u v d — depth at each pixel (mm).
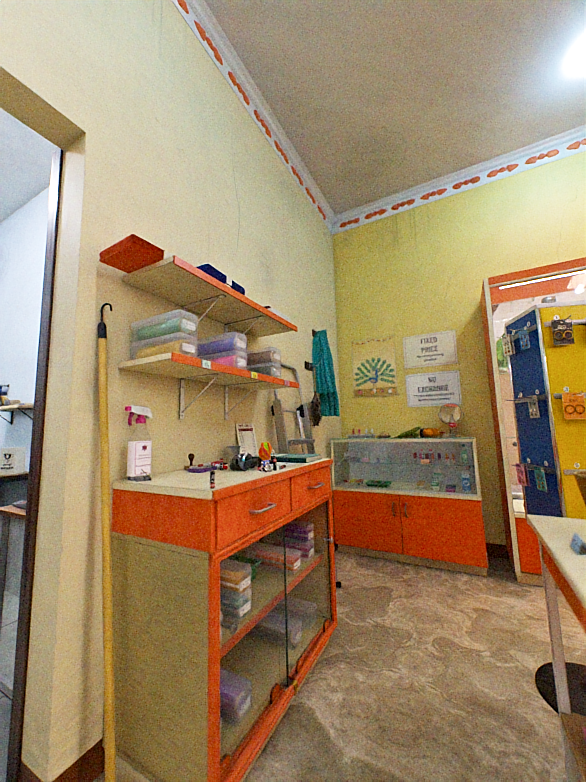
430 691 1254
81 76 1113
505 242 2666
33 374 2693
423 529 2352
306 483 1388
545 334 1248
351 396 3181
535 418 1306
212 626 834
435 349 2842
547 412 1230
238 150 1958
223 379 1459
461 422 2693
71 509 971
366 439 2619
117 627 1007
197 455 1448
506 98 2216
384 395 3019
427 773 960
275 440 2059
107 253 1054
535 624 1651
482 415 2625
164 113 1443
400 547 2416
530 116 2351
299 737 1082
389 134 2467
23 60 958
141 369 1174
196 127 1630
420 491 2391
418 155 2667
